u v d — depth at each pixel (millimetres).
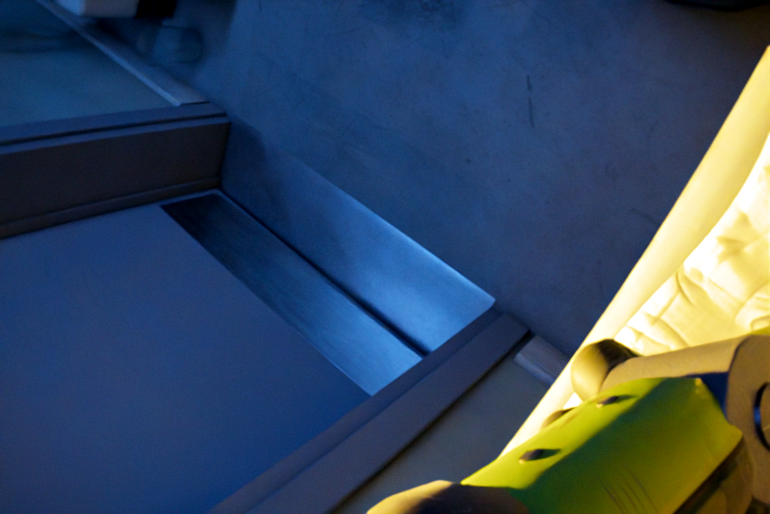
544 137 1074
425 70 1183
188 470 893
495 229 1185
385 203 1330
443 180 1227
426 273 1307
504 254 1187
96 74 1530
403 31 1188
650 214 992
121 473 840
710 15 844
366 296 1428
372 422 830
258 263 1424
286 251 1510
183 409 990
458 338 1099
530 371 1093
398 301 1374
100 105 1382
